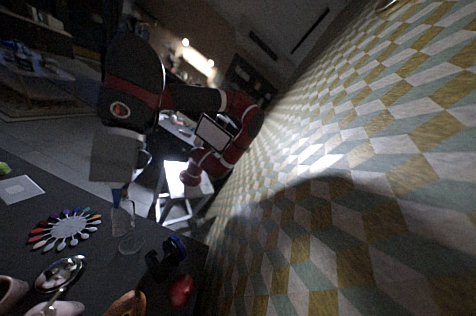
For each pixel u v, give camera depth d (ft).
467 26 0.672
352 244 0.639
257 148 3.349
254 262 1.168
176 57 11.085
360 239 0.623
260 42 8.482
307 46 6.445
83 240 1.011
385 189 0.645
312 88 2.316
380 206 0.626
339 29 2.862
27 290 0.691
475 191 0.411
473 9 0.682
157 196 3.822
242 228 1.712
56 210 1.035
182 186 2.725
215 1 8.511
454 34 0.717
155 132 3.955
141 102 0.582
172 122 4.199
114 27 8.911
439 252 0.413
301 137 1.695
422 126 0.644
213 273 1.702
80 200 1.187
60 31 6.242
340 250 0.669
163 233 1.428
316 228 0.851
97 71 8.118
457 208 0.427
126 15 8.864
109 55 0.541
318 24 4.962
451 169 0.486
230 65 10.864
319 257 0.737
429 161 0.555
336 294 0.584
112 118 0.517
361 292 0.520
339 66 1.856
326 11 4.227
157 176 4.923
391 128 0.777
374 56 1.284
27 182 1.037
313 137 1.458
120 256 1.080
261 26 7.591
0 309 0.548
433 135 0.587
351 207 0.738
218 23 9.450
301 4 4.712
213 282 1.575
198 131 2.317
